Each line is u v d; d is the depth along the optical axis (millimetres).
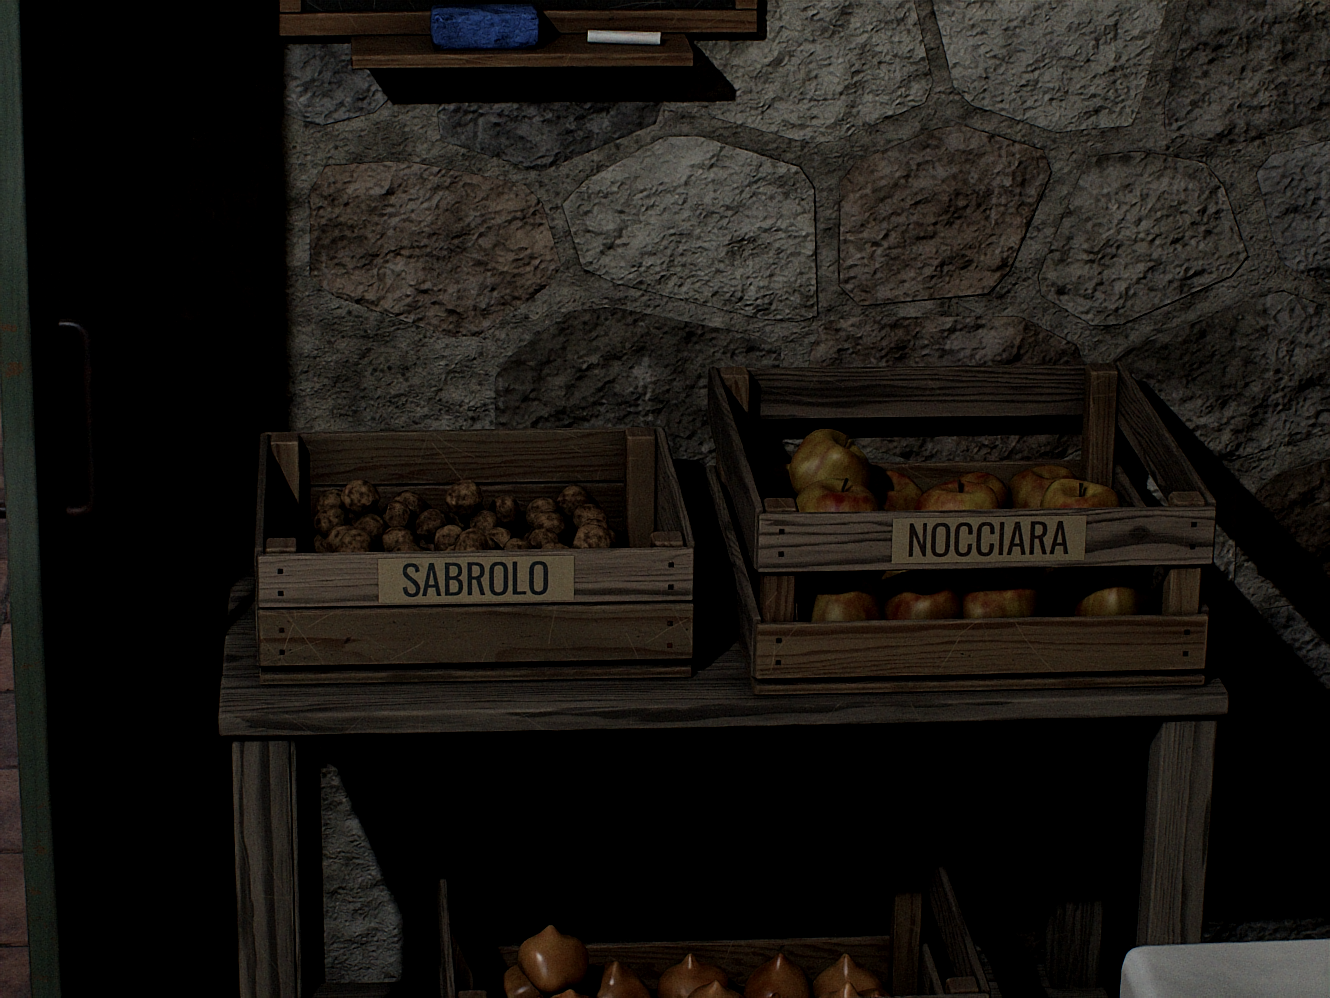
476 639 2899
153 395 3209
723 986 3128
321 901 3381
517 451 3159
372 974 3409
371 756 3335
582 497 3143
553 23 3111
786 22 3151
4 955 4107
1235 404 3295
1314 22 3190
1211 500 2881
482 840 3296
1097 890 3371
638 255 3204
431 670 2911
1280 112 3214
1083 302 3253
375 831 3363
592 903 3402
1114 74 3190
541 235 3195
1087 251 3237
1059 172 3217
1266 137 3222
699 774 3368
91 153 2833
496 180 3176
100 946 2940
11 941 4141
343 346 3213
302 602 2876
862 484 3099
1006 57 3175
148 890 3195
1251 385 3290
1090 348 3271
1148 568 3097
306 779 3341
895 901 3323
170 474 3234
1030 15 3166
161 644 3285
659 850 3313
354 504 3064
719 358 3244
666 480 3060
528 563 2881
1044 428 3288
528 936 3410
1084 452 3228
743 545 3190
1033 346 3264
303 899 3379
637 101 3163
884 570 2868
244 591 3094
